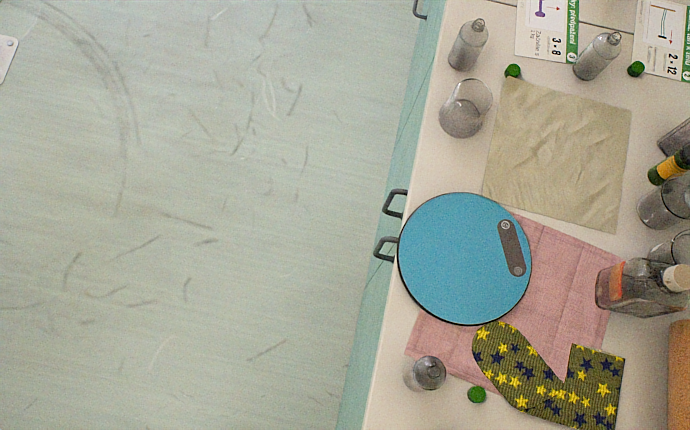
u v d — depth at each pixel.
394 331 0.949
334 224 1.879
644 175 1.050
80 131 1.895
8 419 1.667
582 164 1.046
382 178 1.930
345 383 1.632
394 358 0.938
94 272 1.787
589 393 0.941
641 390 0.954
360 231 1.880
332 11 2.073
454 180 1.022
